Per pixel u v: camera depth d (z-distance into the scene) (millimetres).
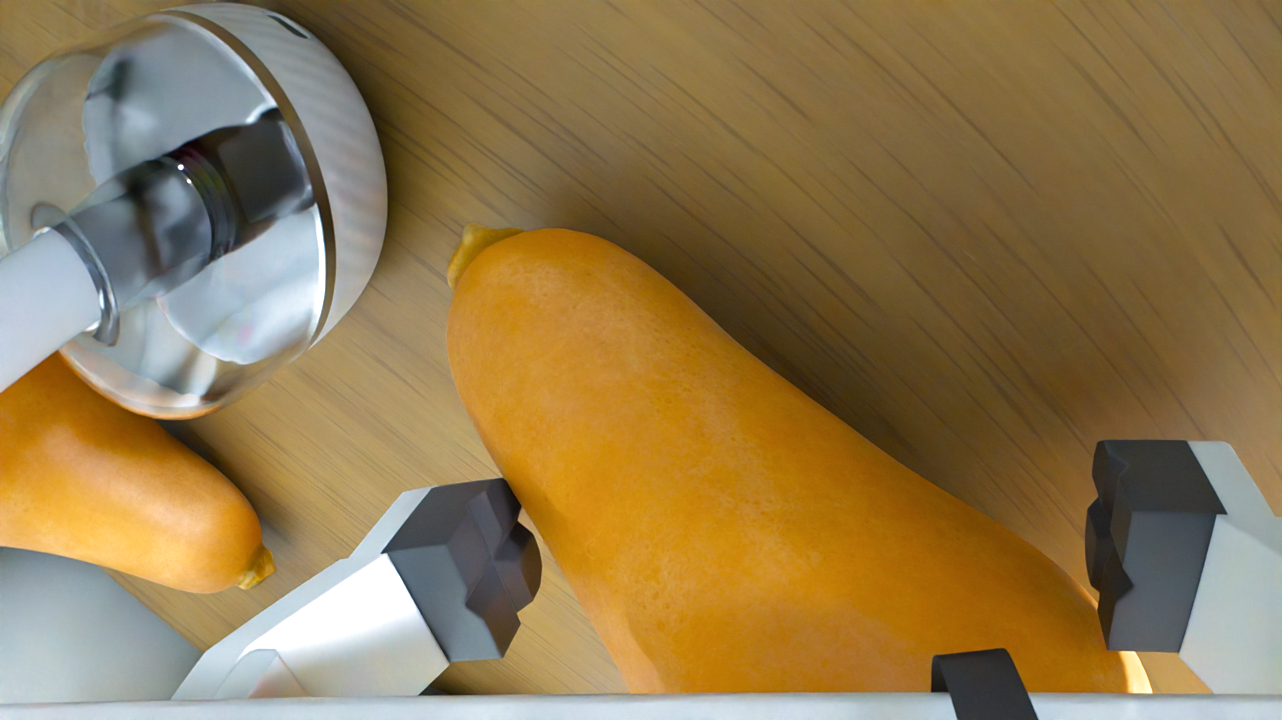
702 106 76
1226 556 62
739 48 69
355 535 173
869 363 97
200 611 250
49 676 256
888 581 75
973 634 74
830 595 75
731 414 79
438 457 141
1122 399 87
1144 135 62
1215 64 53
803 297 93
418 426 136
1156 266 72
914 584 76
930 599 75
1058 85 61
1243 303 71
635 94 76
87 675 267
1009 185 72
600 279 78
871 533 77
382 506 160
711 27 67
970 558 79
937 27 61
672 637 81
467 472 142
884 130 72
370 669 85
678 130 79
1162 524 64
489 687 207
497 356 79
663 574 80
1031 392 91
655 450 78
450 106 83
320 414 142
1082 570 110
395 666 88
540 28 71
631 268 82
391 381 129
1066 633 77
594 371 77
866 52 65
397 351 122
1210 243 68
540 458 82
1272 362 74
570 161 86
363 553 82
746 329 99
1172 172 63
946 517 83
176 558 158
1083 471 97
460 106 82
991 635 74
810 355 99
